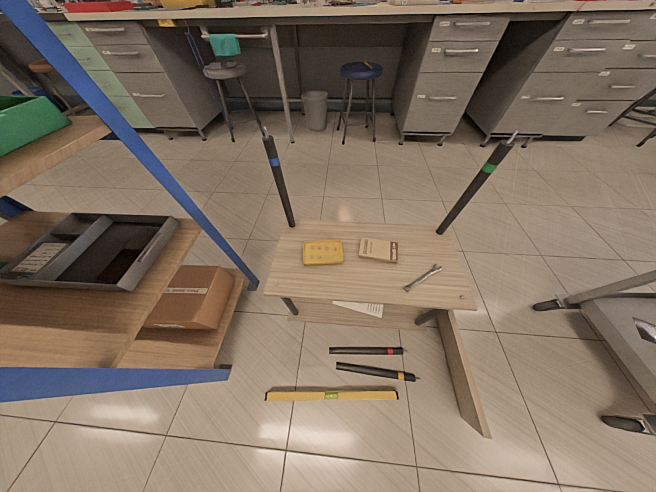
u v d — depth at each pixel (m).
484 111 1.569
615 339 0.604
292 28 1.557
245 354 0.723
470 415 0.481
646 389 0.543
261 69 1.868
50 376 0.251
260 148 1.663
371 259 0.547
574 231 1.051
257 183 1.362
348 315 0.745
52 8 1.239
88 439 0.593
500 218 1.119
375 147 1.639
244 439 0.586
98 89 0.283
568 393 0.639
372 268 0.529
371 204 1.210
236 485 0.532
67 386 0.267
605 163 1.437
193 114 1.587
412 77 1.343
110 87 1.534
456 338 0.511
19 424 0.615
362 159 1.528
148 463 0.560
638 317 0.664
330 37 1.599
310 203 1.225
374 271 0.524
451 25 1.048
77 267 0.434
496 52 1.475
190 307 0.567
